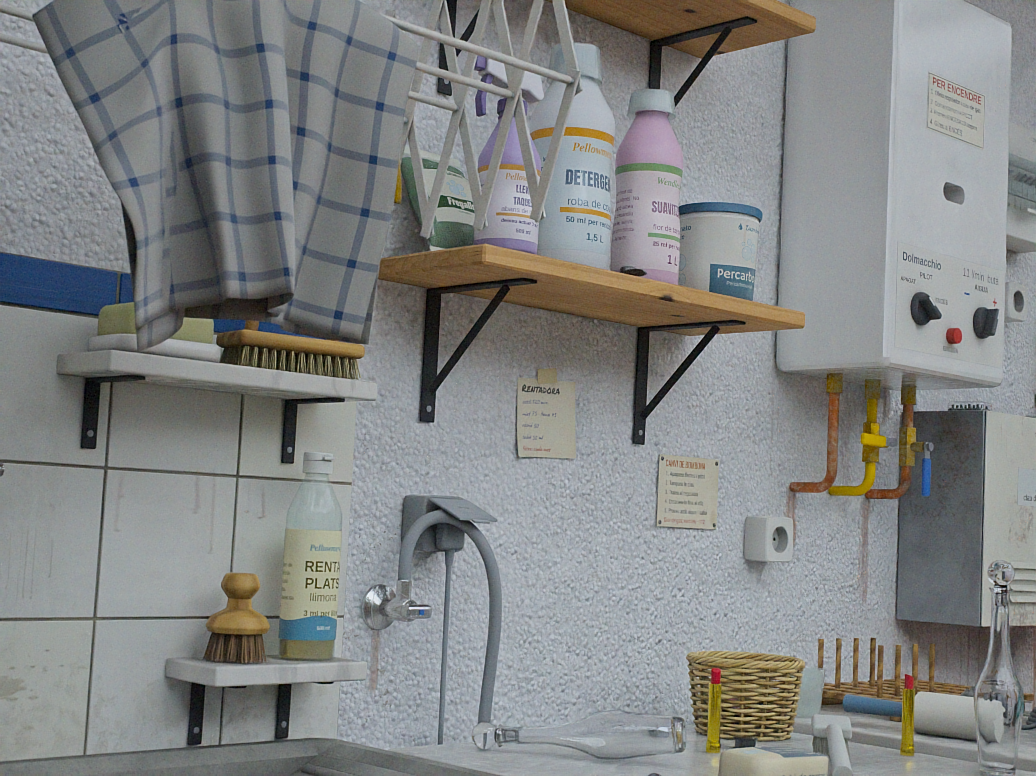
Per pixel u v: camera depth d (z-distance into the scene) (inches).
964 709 77.81
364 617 70.55
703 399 87.74
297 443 67.96
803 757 60.14
